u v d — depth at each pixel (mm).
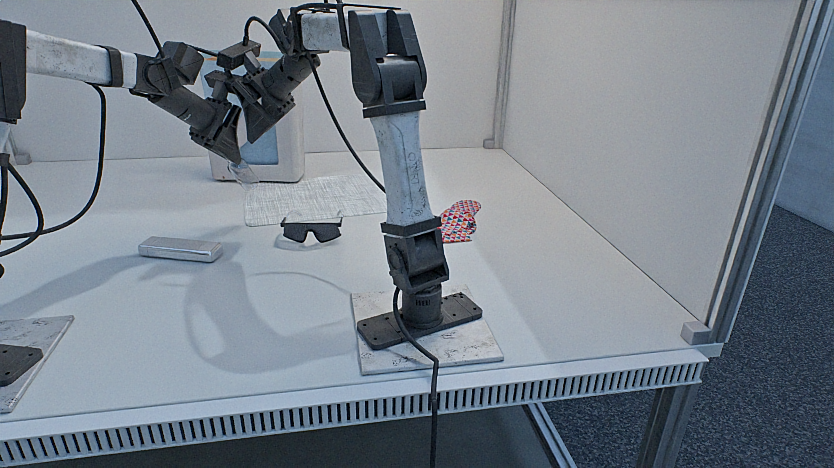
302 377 746
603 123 1152
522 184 1479
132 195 1349
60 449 663
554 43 1361
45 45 743
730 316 815
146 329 840
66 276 982
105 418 674
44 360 761
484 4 1612
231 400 707
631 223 1071
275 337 828
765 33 729
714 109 830
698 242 883
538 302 934
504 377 759
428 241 807
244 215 1249
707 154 851
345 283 979
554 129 1391
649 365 789
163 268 1016
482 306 919
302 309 900
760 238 760
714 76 826
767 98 696
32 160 1570
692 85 875
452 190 1425
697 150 872
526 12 1525
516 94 1637
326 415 716
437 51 1646
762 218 745
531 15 1492
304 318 876
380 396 720
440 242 811
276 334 835
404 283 791
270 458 1633
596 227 1208
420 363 765
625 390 799
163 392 714
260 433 709
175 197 1342
